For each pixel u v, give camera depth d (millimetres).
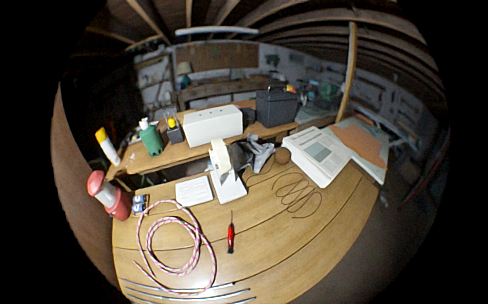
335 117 1071
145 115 1829
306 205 343
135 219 220
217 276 150
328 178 351
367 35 415
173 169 1391
